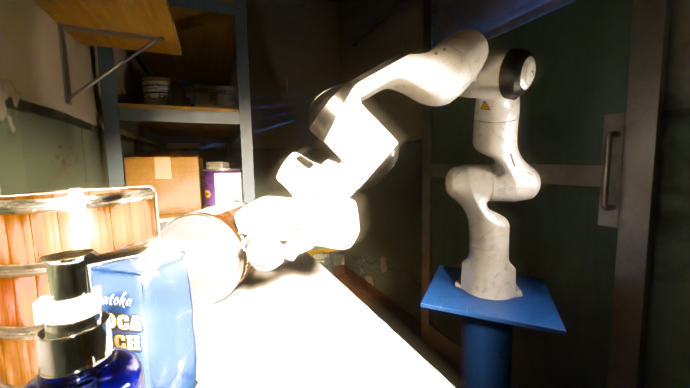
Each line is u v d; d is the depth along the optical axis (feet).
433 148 5.357
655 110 2.645
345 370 1.091
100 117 3.011
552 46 3.432
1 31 1.612
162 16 2.152
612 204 2.964
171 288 0.908
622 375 2.968
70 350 0.433
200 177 3.711
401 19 6.186
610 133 2.827
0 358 1.026
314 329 1.362
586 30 3.119
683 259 2.635
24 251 0.976
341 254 9.601
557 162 3.451
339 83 9.119
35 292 0.996
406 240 6.451
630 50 2.778
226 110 3.336
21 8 1.803
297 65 8.556
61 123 2.208
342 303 1.605
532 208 3.752
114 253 0.480
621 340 2.960
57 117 2.153
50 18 2.139
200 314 1.516
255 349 1.224
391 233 6.986
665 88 2.680
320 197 1.647
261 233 1.473
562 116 3.376
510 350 2.898
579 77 3.201
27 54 1.836
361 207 8.334
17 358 1.009
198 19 3.636
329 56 8.924
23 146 1.743
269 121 8.359
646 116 2.701
